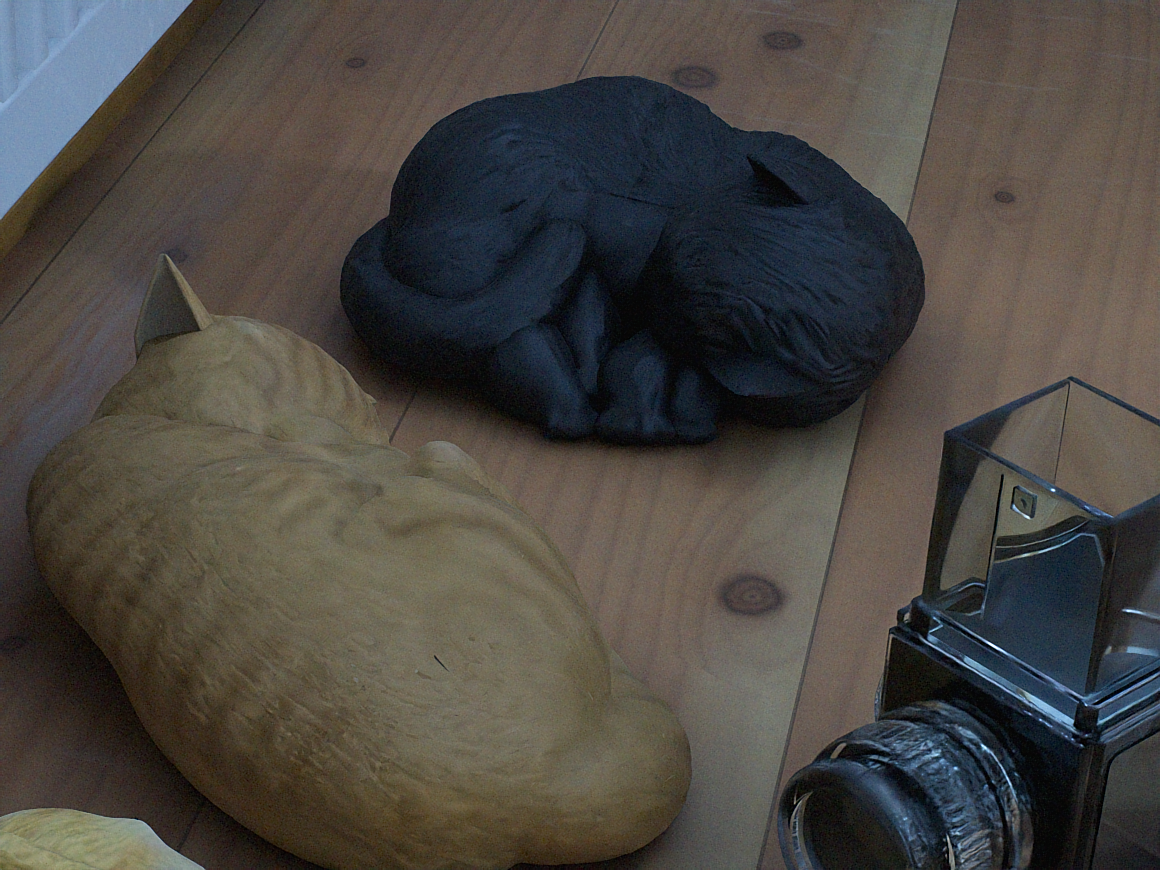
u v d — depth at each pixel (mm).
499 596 961
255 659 955
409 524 986
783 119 1563
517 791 946
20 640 1094
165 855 848
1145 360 1344
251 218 1421
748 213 1232
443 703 941
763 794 1037
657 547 1177
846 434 1267
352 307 1283
